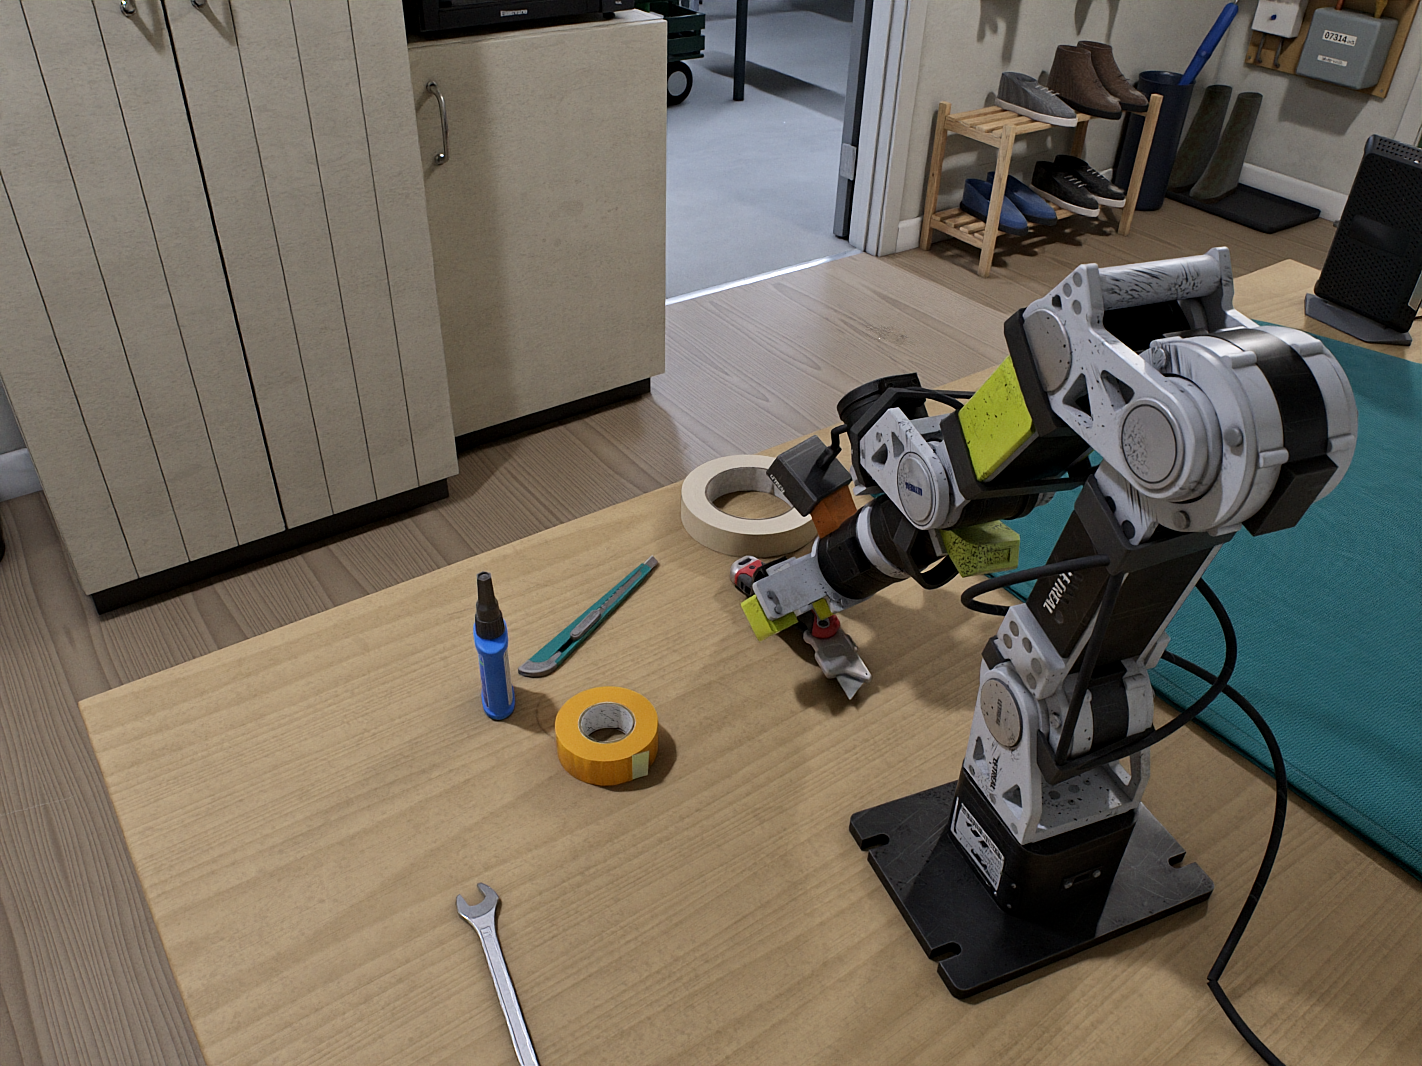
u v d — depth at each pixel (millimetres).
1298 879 660
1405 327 1264
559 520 2231
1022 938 611
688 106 4715
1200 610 858
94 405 1721
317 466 2010
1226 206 3910
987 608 577
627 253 2369
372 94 1738
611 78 2139
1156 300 475
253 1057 551
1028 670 557
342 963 595
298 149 1713
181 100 1581
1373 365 1217
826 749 734
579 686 775
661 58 2182
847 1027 576
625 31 2107
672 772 714
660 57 2179
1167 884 643
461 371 2269
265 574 2061
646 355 2543
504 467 2383
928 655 813
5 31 1416
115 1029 1335
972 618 848
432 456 2149
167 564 1929
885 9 3039
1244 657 815
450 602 843
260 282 1781
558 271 2288
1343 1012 589
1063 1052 568
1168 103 3623
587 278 2340
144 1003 1365
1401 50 3487
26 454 2208
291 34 1624
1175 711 773
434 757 717
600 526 930
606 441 2483
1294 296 1377
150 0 1496
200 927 609
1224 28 3486
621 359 2505
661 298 2485
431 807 684
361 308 1909
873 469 671
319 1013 571
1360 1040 576
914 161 3313
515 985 589
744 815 687
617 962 602
